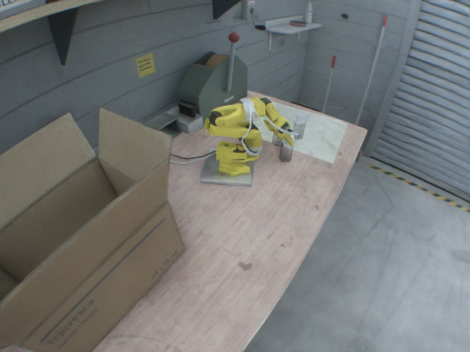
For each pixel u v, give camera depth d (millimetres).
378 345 964
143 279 421
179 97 907
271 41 1431
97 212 553
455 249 1321
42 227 424
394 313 1081
